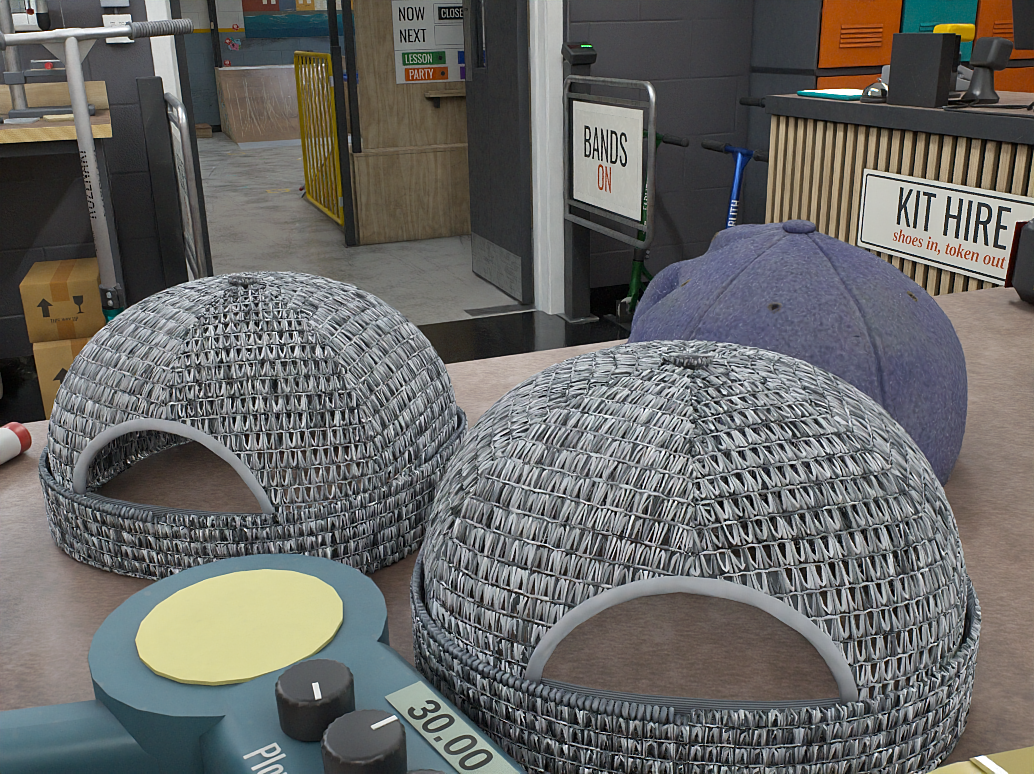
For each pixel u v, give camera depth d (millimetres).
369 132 5437
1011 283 784
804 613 273
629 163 3414
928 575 287
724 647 359
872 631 276
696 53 4073
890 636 279
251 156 9744
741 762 281
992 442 526
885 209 2563
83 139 2129
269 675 275
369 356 421
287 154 9831
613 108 3469
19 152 2769
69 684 348
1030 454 510
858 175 2648
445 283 4733
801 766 280
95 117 3025
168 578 328
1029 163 2160
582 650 360
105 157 3357
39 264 3261
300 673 255
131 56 3348
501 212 4396
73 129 2768
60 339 3075
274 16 12007
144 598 317
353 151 5462
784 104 2873
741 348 347
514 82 4044
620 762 292
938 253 2415
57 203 3402
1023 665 345
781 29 3946
